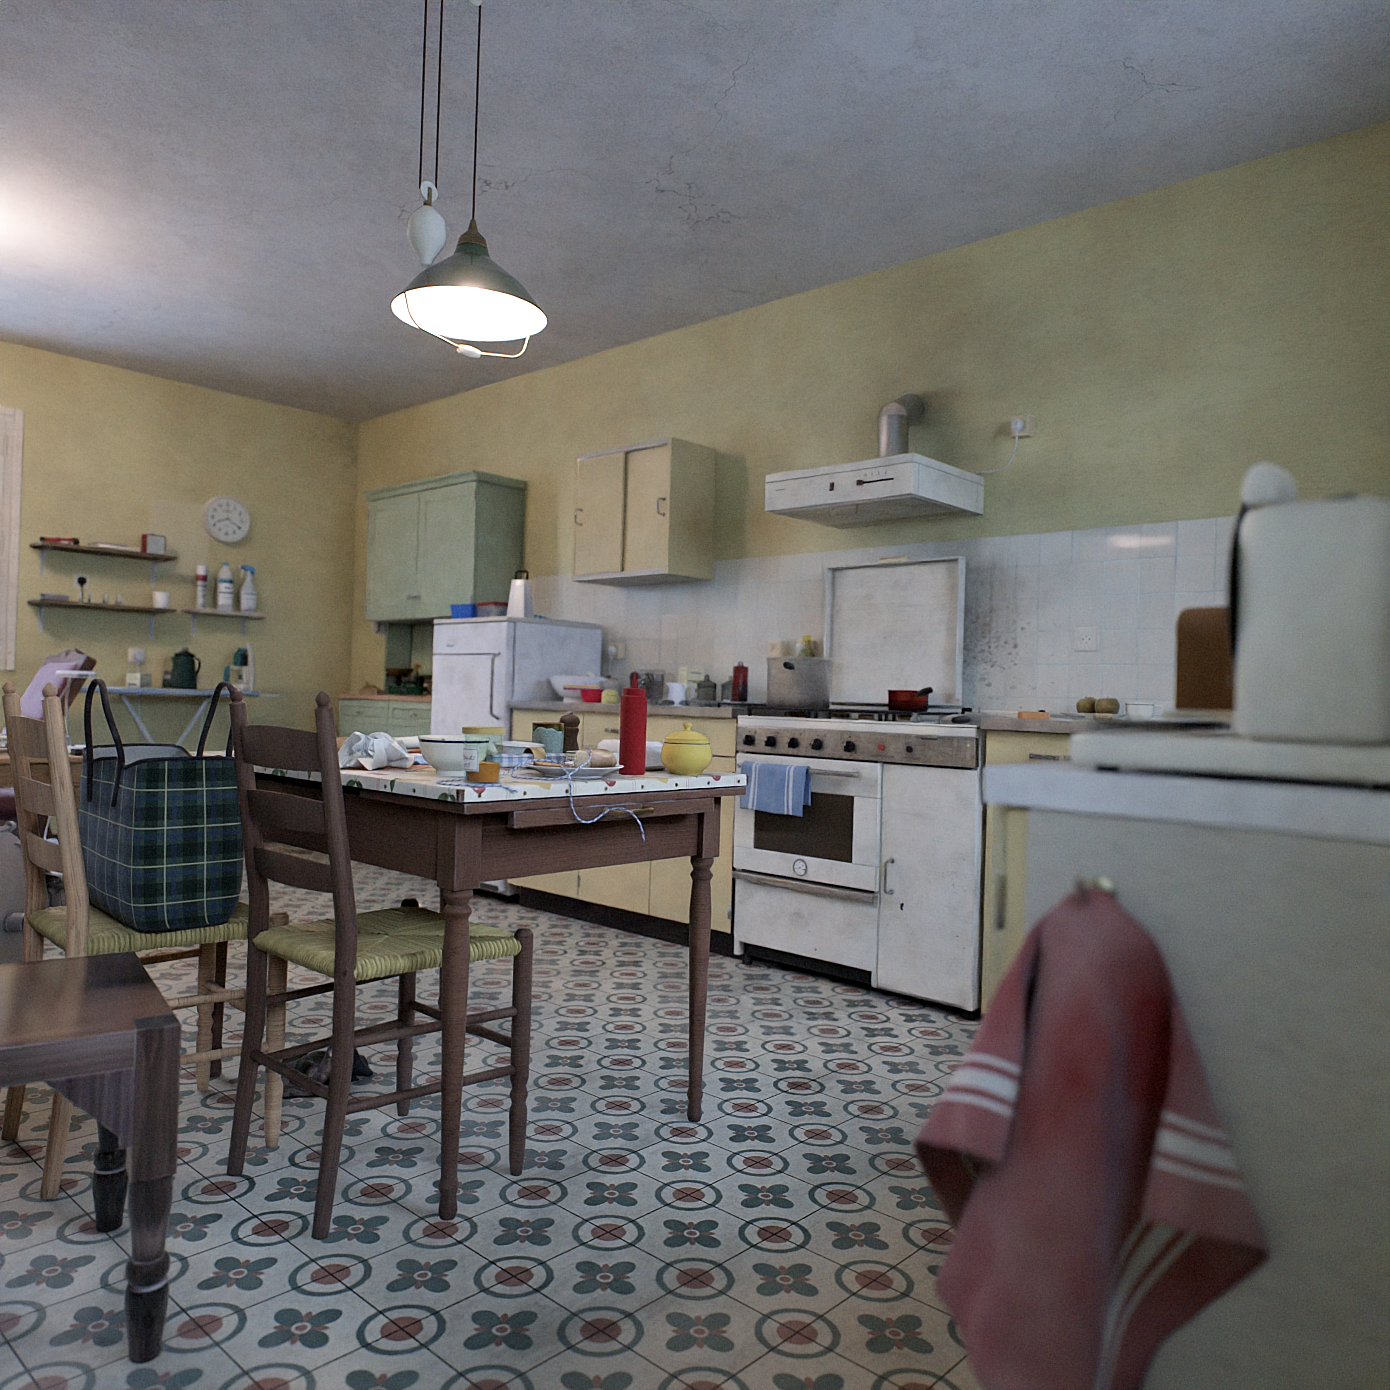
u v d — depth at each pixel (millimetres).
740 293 4323
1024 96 2873
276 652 6255
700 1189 1987
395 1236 1782
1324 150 3040
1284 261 3102
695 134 3117
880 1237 1828
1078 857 830
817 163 3263
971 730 3085
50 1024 1423
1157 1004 776
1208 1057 762
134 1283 1421
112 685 5606
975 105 2923
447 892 1839
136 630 5688
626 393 4982
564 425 5279
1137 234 3393
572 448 5233
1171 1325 771
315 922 2101
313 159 3332
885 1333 1549
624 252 3958
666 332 4810
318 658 6447
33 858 2017
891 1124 2322
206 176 3465
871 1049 2823
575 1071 2591
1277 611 752
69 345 5255
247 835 1992
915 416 3861
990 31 2601
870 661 3940
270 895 4659
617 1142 2185
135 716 5455
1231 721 3166
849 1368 1465
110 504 5585
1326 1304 708
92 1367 1419
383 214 3703
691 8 2549
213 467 5971
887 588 3898
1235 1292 746
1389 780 706
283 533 6274
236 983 3267
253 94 2976
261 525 6177
